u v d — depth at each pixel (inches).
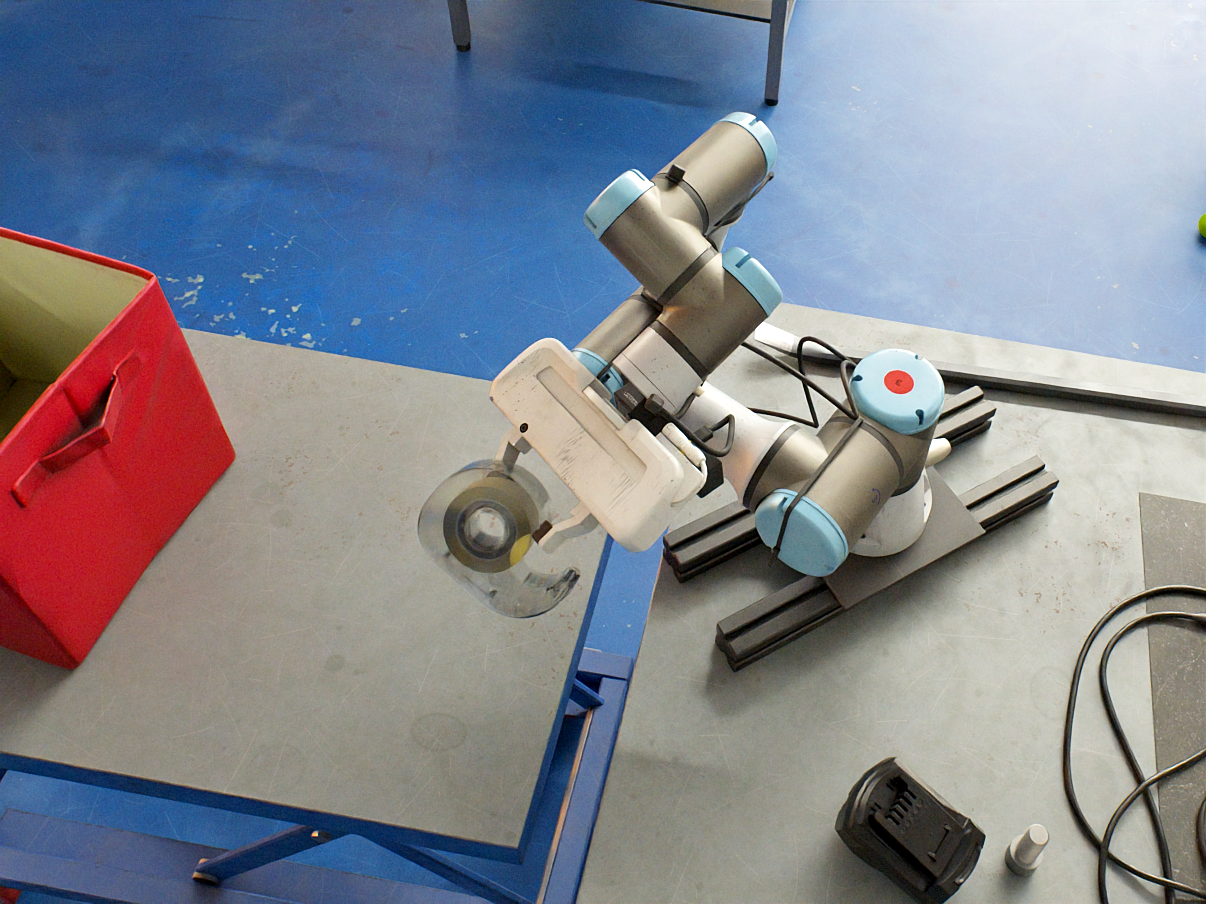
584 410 36.60
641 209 36.09
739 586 48.15
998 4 134.56
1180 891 41.68
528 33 123.67
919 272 105.36
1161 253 109.60
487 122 113.84
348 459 50.58
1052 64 127.79
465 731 43.34
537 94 117.23
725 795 42.60
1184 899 41.52
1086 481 53.03
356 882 63.11
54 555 40.46
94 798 70.61
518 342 96.29
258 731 42.72
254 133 110.09
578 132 113.98
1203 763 44.83
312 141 110.03
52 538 40.13
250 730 42.72
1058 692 46.28
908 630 47.49
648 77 120.48
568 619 46.58
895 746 44.31
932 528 48.58
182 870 62.79
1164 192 115.35
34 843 63.06
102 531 42.76
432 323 96.85
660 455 34.90
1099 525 51.55
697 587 47.97
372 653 45.00
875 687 45.78
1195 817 43.45
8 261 43.90
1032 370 57.08
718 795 42.58
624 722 44.06
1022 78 125.67
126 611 45.29
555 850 63.89
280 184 105.96
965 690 46.01
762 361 56.05
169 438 45.12
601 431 36.05
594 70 120.50
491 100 116.04
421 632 45.72
